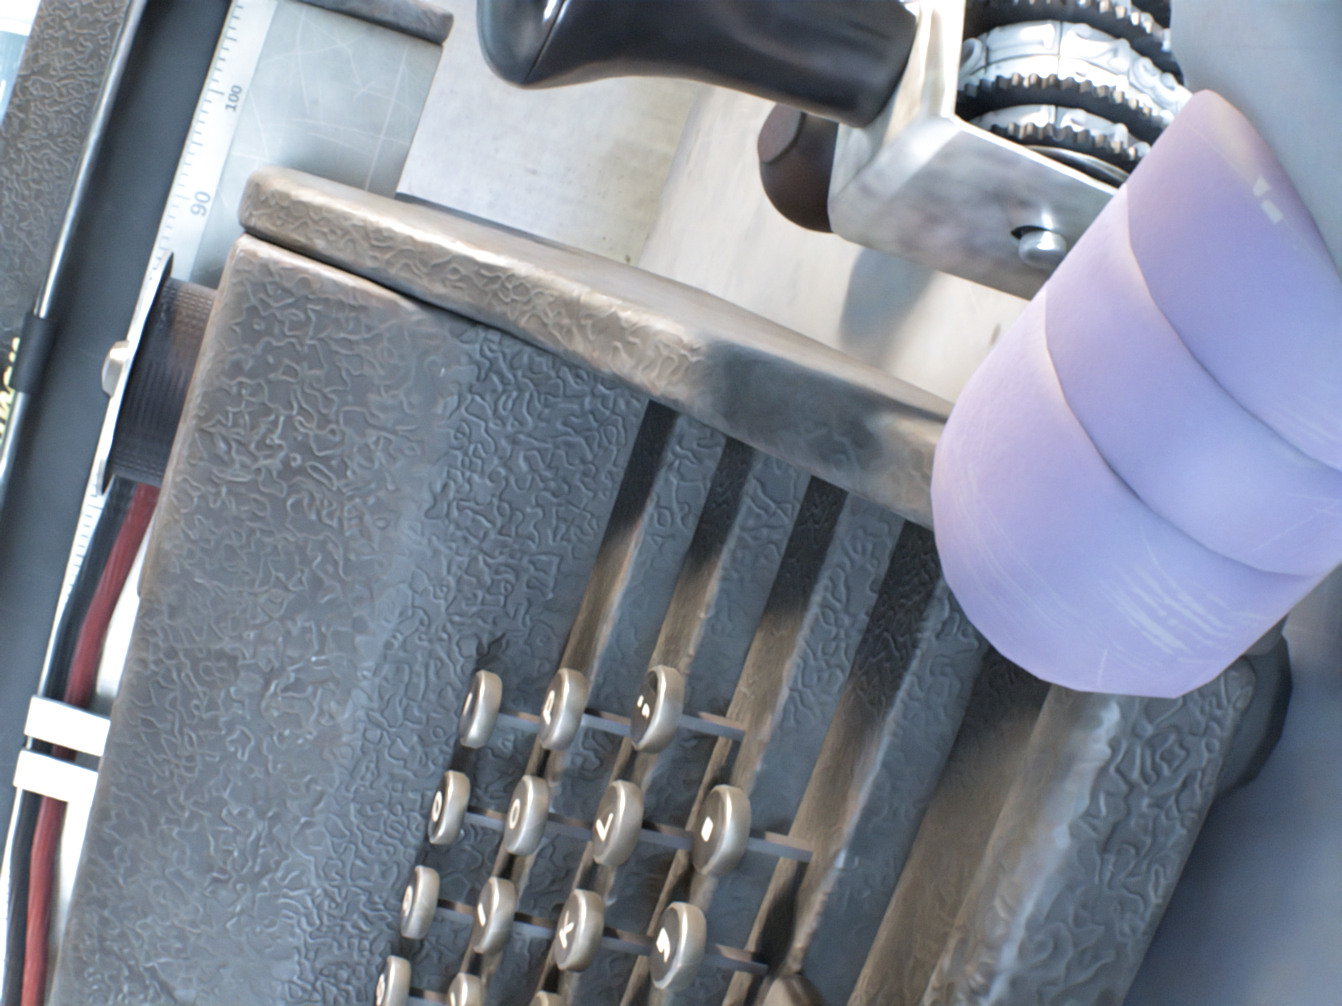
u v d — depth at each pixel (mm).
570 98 762
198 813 292
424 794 292
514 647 289
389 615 283
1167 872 187
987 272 220
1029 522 71
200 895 294
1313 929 181
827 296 422
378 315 277
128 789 293
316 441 281
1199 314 62
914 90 195
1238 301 60
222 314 283
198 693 289
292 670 286
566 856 278
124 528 373
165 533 288
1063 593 71
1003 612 74
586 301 250
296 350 280
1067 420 69
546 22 185
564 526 287
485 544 284
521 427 281
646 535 268
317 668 285
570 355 252
